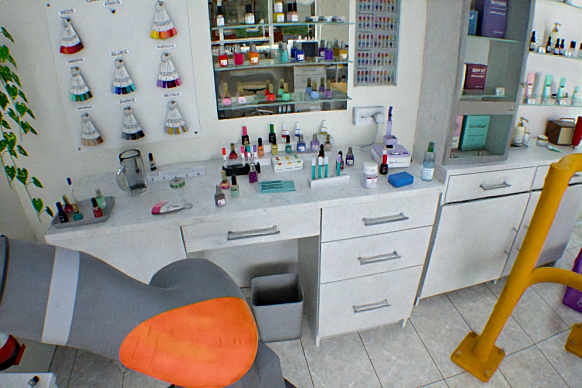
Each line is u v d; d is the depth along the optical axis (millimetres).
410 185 1314
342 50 1374
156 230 1167
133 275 1240
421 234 1438
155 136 1433
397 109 1627
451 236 1667
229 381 468
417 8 1393
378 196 1263
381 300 1598
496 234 1747
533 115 1797
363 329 1782
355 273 1467
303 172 1422
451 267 1790
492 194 1616
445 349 1640
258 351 727
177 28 1236
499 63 1488
